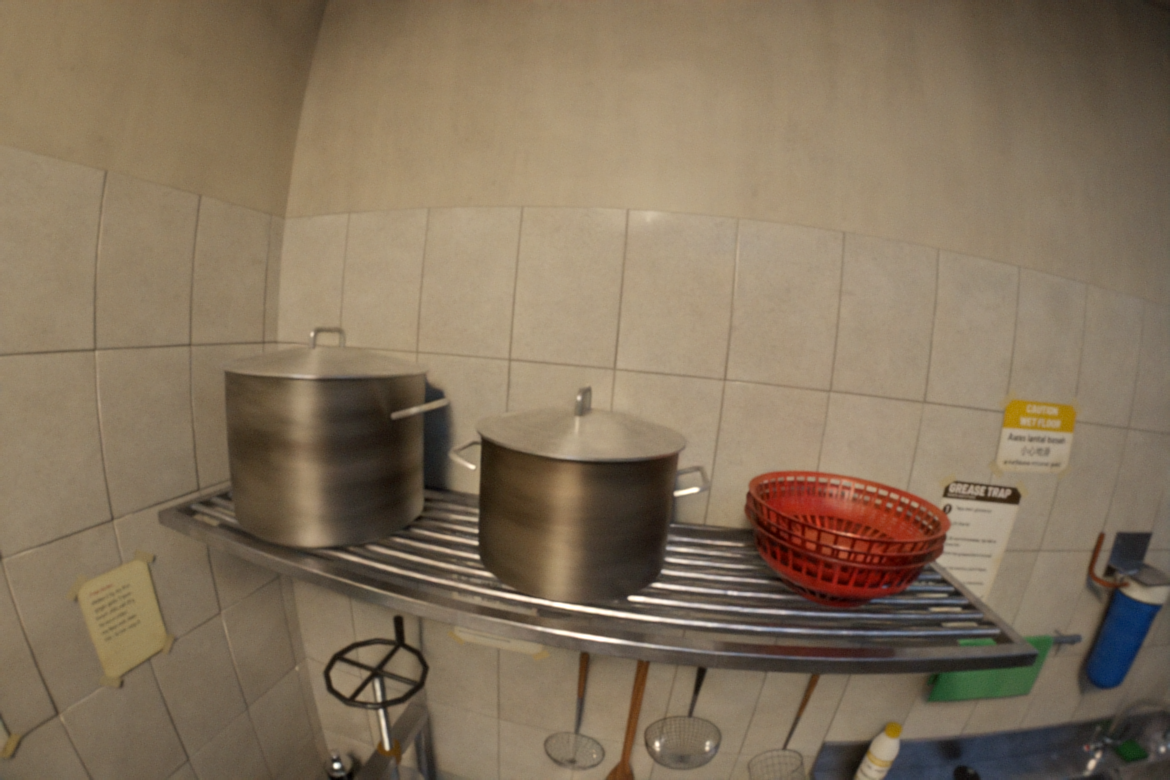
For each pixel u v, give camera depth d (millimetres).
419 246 875
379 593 531
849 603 549
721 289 793
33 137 362
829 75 704
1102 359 659
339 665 1065
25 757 345
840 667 445
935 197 701
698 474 841
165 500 682
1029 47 601
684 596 875
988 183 674
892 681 822
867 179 722
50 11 319
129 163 525
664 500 585
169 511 615
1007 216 675
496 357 876
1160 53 516
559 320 847
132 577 597
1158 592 567
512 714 987
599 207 813
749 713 886
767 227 764
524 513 542
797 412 796
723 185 771
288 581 1035
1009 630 454
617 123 786
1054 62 593
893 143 702
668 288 808
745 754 905
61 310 461
